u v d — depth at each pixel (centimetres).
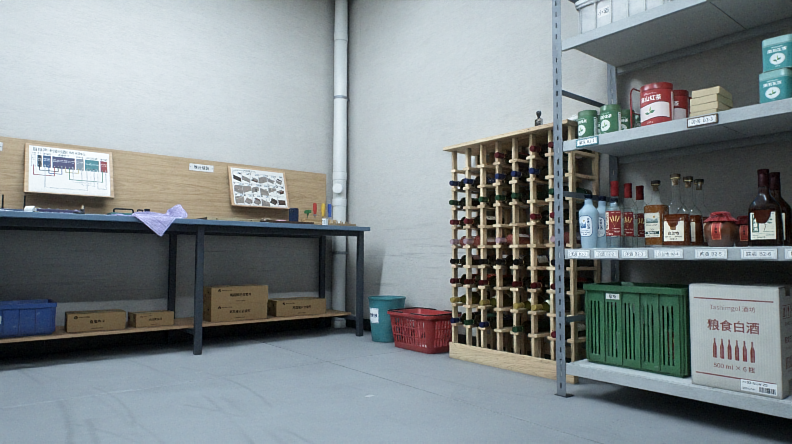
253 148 402.9
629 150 239.4
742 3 192.0
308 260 429.0
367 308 418.4
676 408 204.3
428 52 372.4
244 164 397.9
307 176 429.5
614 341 214.6
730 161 221.3
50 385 237.7
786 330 170.2
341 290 431.5
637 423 185.8
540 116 296.6
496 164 285.0
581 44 221.3
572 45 223.9
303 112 431.5
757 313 171.1
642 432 176.3
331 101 448.9
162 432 175.0
